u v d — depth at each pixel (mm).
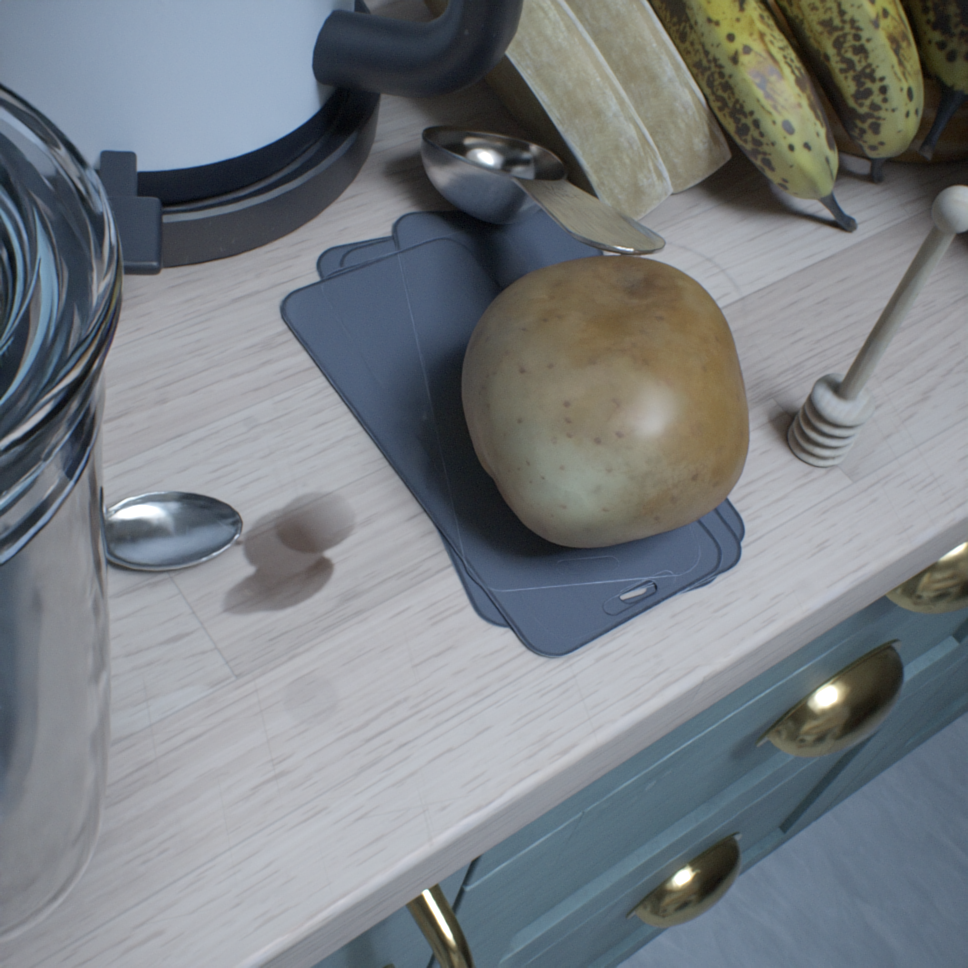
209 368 432
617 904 846
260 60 421
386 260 469
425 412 433
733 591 414
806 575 422
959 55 494
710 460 369
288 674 375
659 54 474
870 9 458
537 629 394
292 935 336
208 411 422
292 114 447
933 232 375
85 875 336
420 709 375
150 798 350
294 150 460
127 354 430
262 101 432
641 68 475
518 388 367
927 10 499
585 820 575
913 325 493
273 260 462
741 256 499
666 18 489
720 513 430
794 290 494
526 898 629
